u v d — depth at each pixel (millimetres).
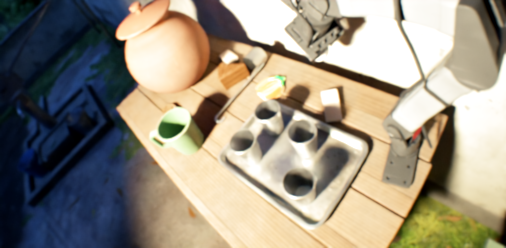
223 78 904
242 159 675
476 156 592
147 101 1113
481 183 629
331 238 473
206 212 647
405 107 408
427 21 271
